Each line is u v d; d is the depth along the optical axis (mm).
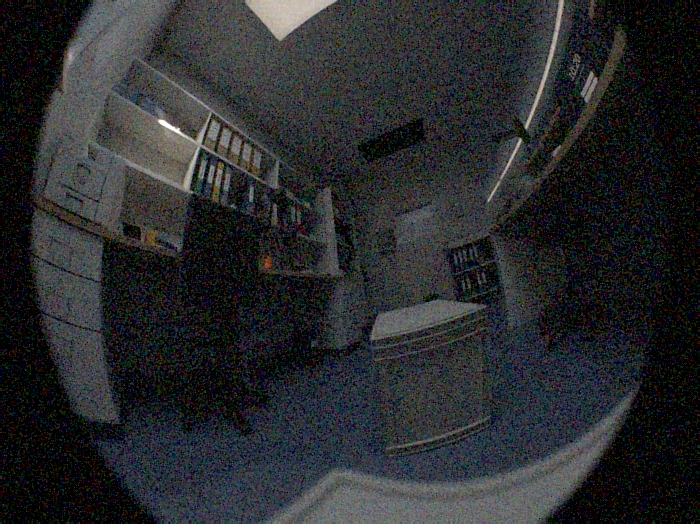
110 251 349
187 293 518
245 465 290
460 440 335
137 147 713
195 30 865
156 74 640
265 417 637
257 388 965
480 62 1629
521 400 334
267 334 1616
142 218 756
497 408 383
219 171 1245
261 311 1582
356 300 2139
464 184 3114
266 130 2315
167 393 515
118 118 462
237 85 1626
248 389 927
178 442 233
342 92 2055
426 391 434
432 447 351
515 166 4130
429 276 3098
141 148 750
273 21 1145
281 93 1916
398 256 3439
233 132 1478
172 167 1041
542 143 782
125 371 331
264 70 1588
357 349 1867
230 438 409
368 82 1996
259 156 1738
